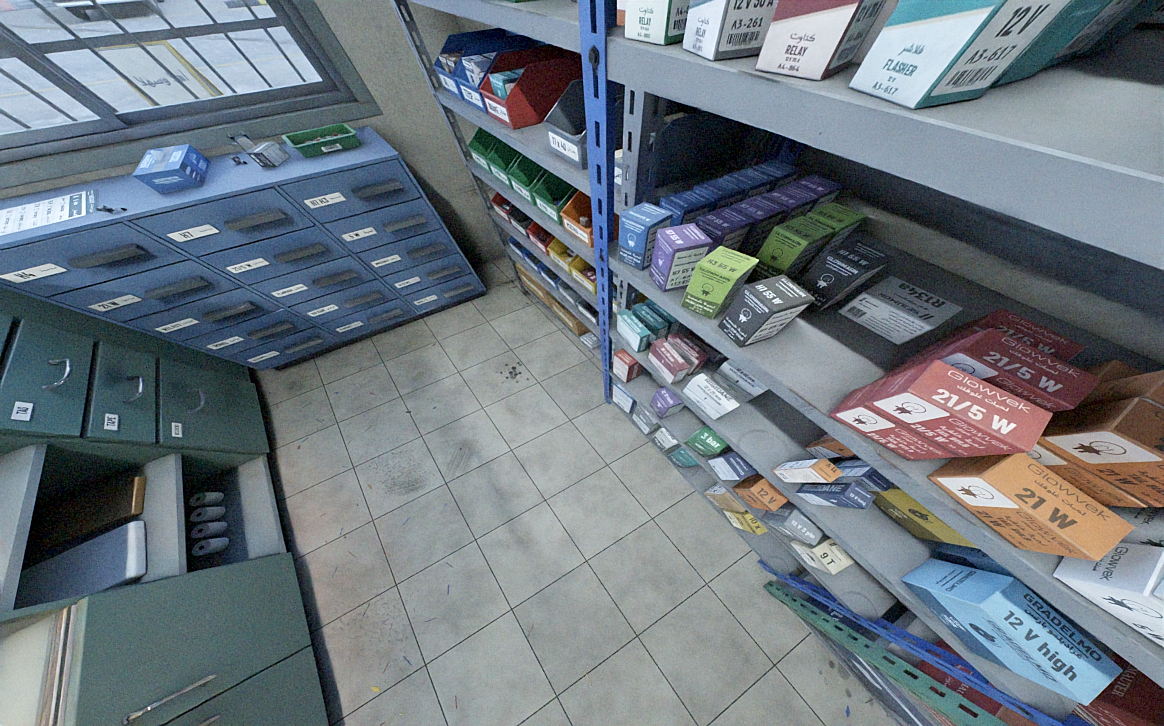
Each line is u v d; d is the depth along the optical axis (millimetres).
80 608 653
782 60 186
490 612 1040
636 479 1271
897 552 488
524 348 1662
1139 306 363
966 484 273
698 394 599
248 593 905
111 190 957
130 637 676
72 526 889
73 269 911
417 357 1644
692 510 1202
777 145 531
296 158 1056
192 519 1096
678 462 1135
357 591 1080
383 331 1738
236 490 1200
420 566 1118
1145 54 200
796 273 457
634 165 457
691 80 227
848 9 157
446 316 1806
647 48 237
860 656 668
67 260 890
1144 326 369
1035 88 170
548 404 1471
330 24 972
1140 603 219
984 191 152
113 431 899
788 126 199
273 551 1081
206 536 1083
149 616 718
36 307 965
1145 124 142
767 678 938
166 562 854
